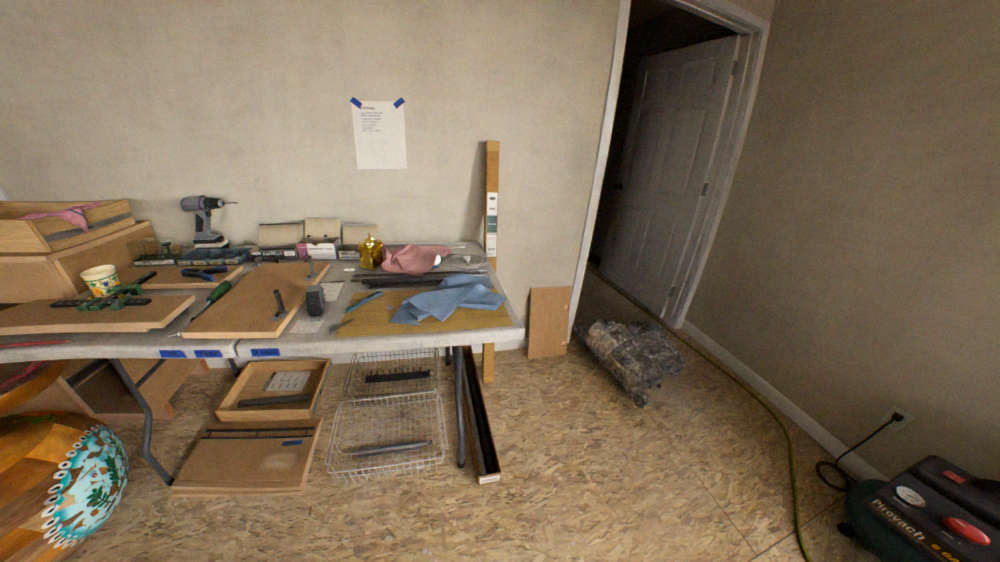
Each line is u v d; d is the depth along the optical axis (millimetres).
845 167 1093
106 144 908
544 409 1417
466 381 1512
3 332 514
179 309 680
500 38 1130
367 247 1039
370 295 881
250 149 1083
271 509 864
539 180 1430
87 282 657
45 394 824
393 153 1229
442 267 1143
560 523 935
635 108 2357
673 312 2149
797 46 1212
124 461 738
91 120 862
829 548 770
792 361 1368
